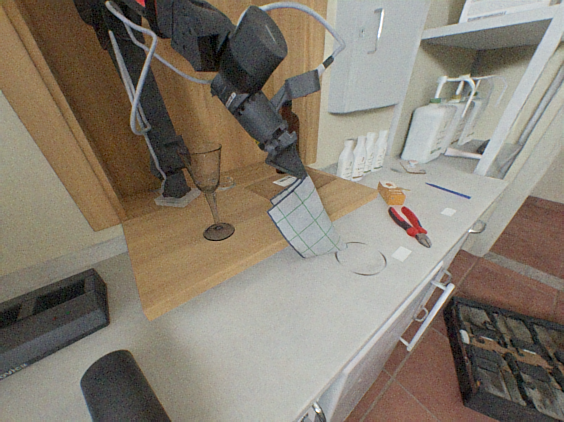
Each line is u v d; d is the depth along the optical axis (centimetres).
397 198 62.7
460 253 172.1
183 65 55.7
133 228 46.3
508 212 144.9
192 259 37.1
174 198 54.2
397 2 61.5
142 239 42.7
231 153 74.8
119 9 33.3
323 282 40.7
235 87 27.9
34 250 41.7
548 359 93.3
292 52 61.7
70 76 44.8
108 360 25.5
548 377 87.9
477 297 137.5
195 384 27.5
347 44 59.7
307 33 56.5
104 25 35.3
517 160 133.6
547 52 61.2
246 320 34.7
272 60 25.0
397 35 67.5
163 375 28.5
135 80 40.3
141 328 34.3
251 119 30.4
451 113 97.7
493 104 133.0
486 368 92.1
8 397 27.1
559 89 112.4
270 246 39.5
